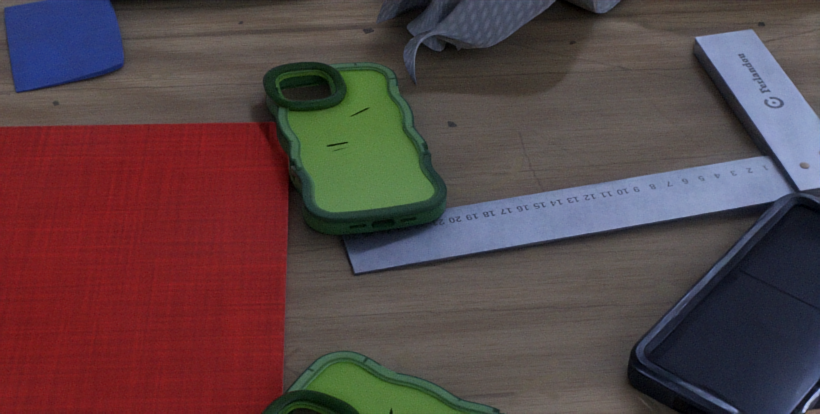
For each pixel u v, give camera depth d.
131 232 0.852
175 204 0.871
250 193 0.879
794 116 0.925
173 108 0.946
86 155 0.905
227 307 0.807
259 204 0.872
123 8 1.033
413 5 1.025
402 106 0.928
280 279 0.824
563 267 0.838
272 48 0.998
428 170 0.879
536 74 0.978
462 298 0.818
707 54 0.976
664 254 0.847
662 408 0.759
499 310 0.812
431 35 0.966
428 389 0.749
